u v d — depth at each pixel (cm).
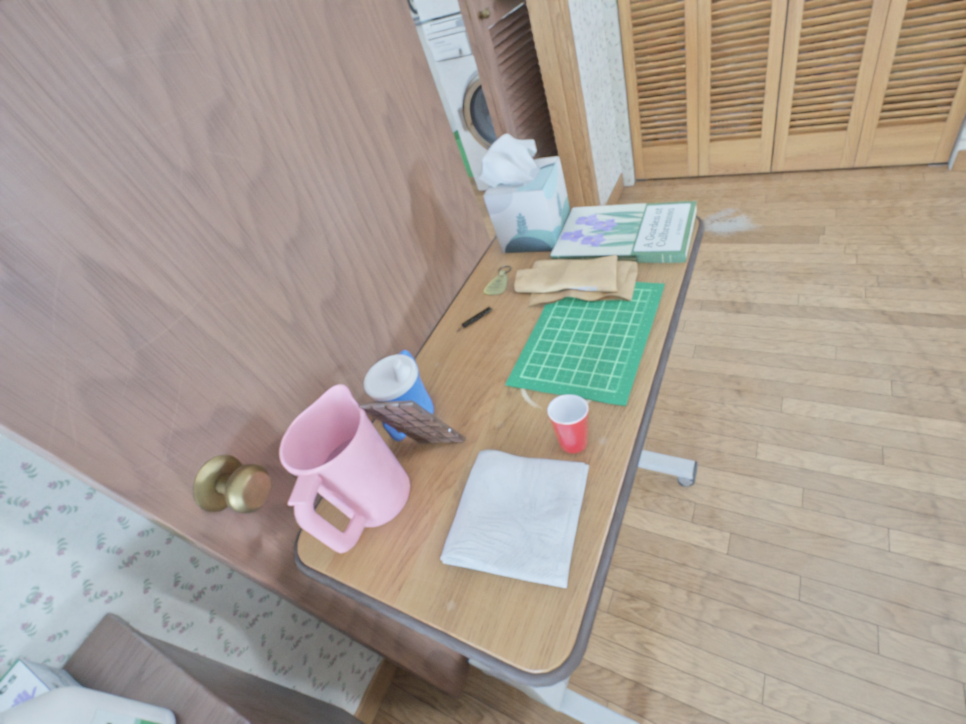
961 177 183.8
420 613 53.3
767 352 156.9
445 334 84.6
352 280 78.7
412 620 53.3
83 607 64.1
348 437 63.5
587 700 100.5
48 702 43.4
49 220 42.5
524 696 113.2
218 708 52.8
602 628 117.9
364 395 81.8
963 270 156.0
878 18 168.1
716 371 157.8
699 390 154.9
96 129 45.7
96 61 45.6
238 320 59.7
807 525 119.8
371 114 82.6
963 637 97.9
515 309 83.5
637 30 201.0
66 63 43.5
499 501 59.0
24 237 41.0
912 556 109.4
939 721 91.1
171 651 68.3
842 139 198.5
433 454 67.6
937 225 171.6
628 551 128.2
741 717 99.7
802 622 107.2
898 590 106.0
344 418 61.4
